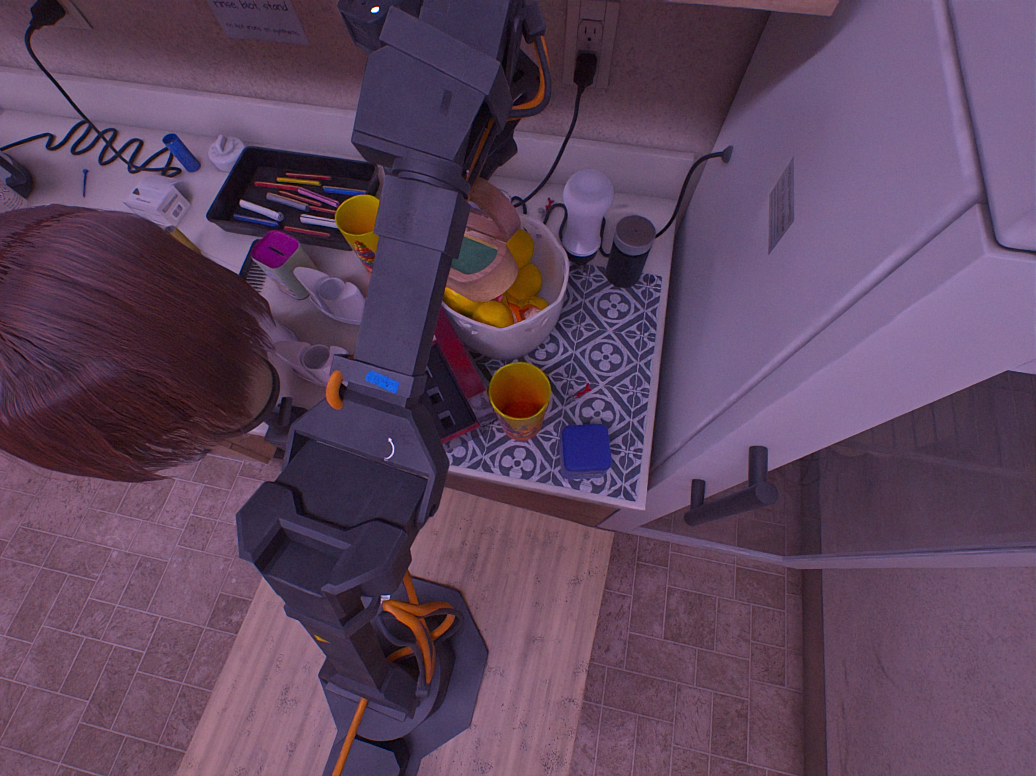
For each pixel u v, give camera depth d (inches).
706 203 27.95
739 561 56.04
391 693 16.86
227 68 31.98
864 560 37.80
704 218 27.75
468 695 22.61
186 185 35.44
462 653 23.28
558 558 25.14
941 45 9.57
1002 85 7.83
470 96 9.66
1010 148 7.44
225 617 55.31
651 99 27.94
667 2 23.25
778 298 15.20
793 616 53.71
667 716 50.49
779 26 20.27
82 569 57.76
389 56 9.40
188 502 60.48
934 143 9.21
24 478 62.26
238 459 62.42
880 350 10.71
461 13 9.36
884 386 12.14
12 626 55.58
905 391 12.16
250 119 34.75
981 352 10.03
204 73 32.74
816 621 50.88
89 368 13.37
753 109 21.86
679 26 24.11
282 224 33.69
